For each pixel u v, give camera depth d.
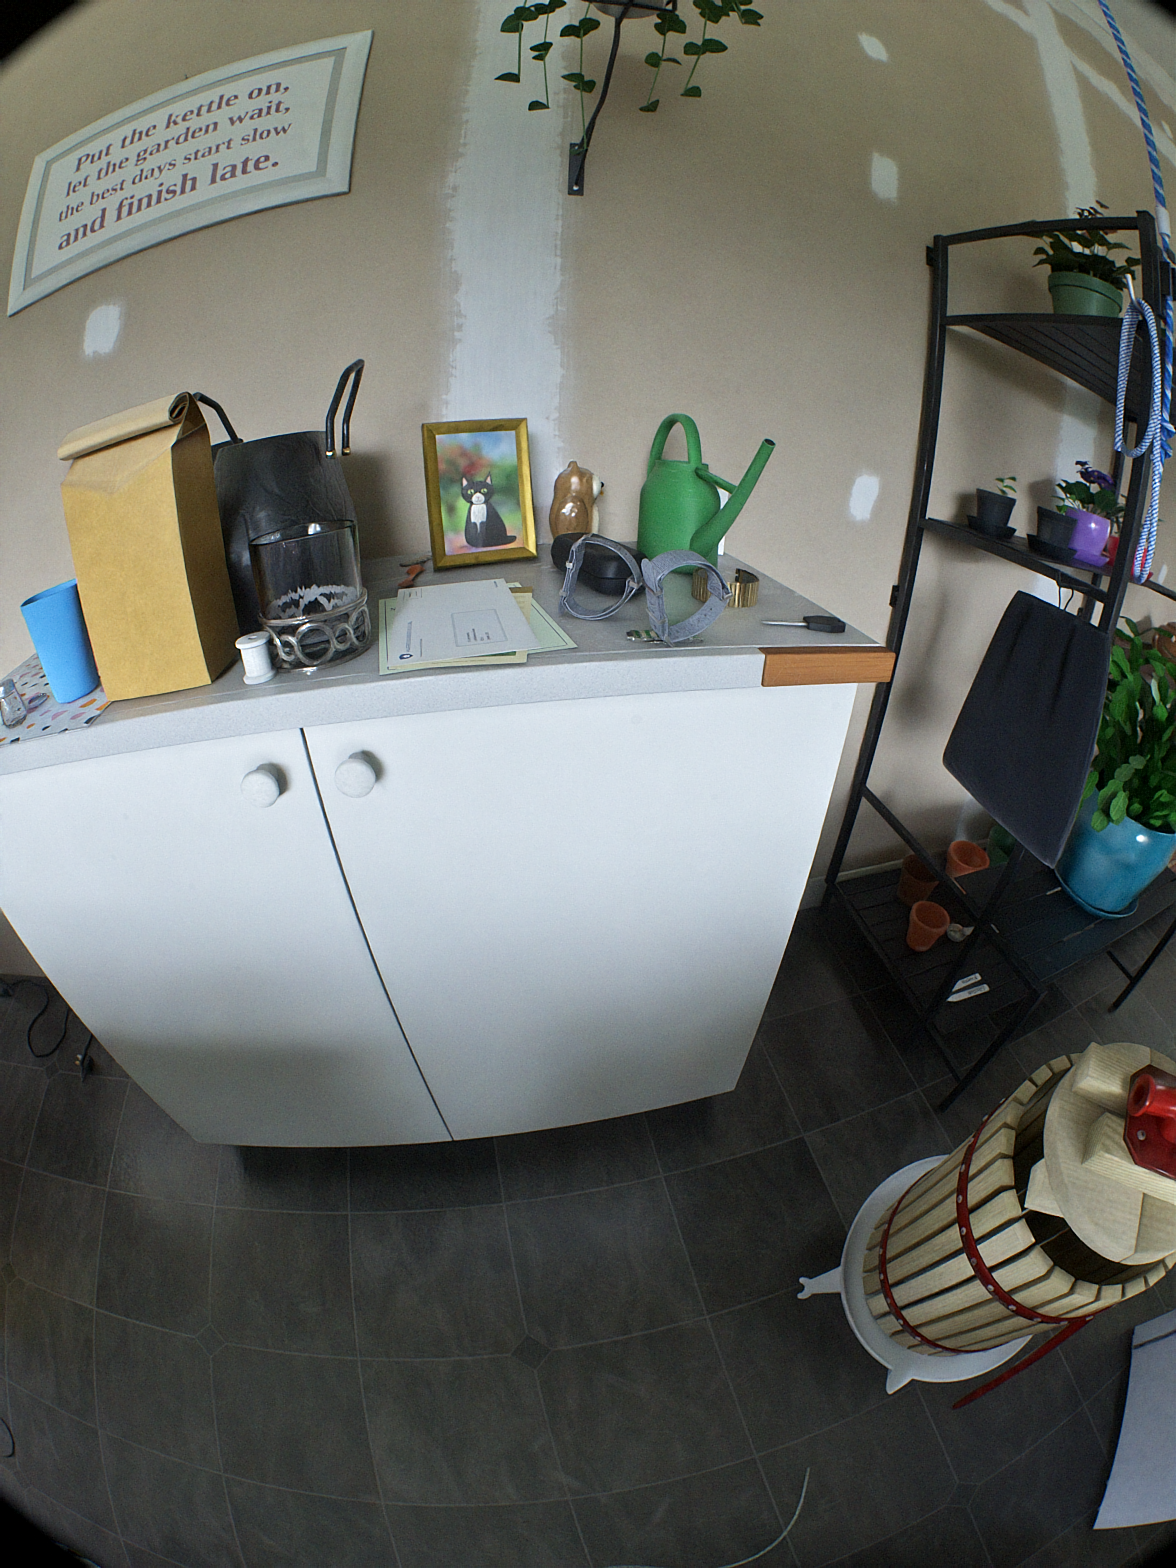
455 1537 0.273
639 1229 0.758
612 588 0.548
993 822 1.442
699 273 0.623
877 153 0.506
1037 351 0.660
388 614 0.509
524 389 0.679
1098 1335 0.423
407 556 0.737
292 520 0.423
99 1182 0.623
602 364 0.681
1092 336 0.474
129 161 0.262
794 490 0.839
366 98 0.353
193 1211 0.652
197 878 0.448
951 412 0.800
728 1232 0.750
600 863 0.544
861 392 0.762
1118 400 0.412
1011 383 0.777
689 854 0.564
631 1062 0.760
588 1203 0.796
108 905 0.435
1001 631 0.660
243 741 0.396
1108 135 0.363
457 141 0.439
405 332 0.595
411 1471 0.367
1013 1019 0.744
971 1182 0.407
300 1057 0.613
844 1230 0.733
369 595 0.571
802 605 0.569
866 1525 0.262
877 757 1.188
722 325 0.674
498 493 0.654
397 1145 0.854
